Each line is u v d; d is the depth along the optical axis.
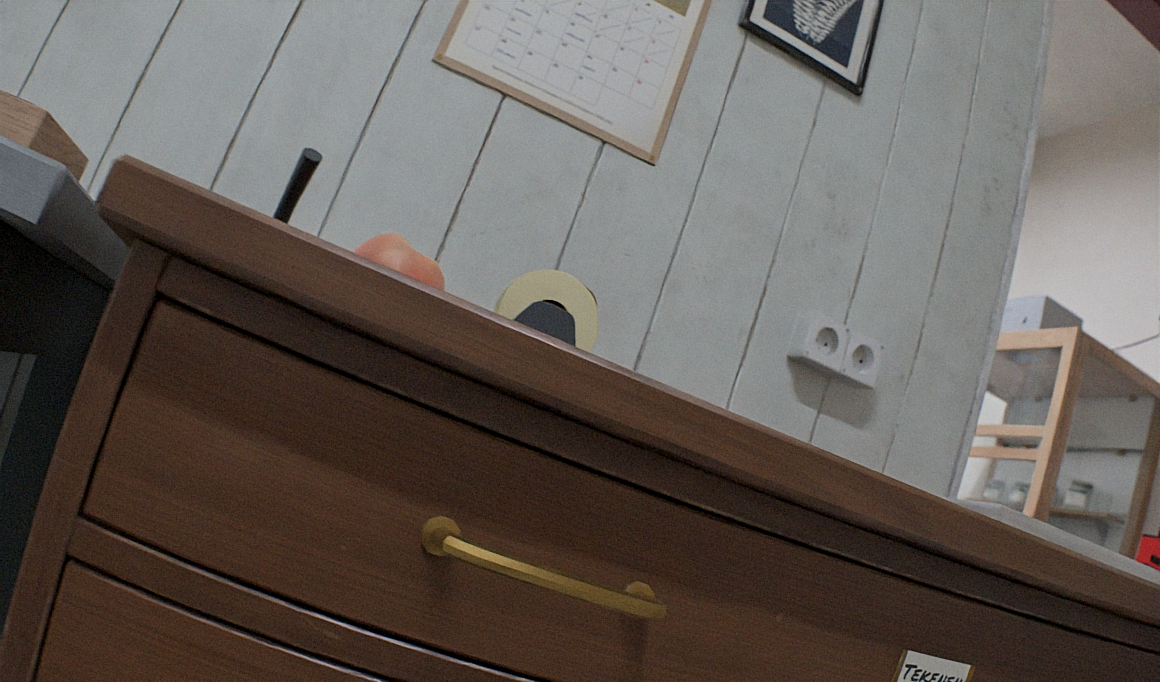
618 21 1.221
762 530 0.478
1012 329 2.808
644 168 1.221
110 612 0.351
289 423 0.385
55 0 0.985
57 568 0.345
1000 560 0.481
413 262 0.681
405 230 1.113
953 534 0.469
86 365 0.357
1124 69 2.967
